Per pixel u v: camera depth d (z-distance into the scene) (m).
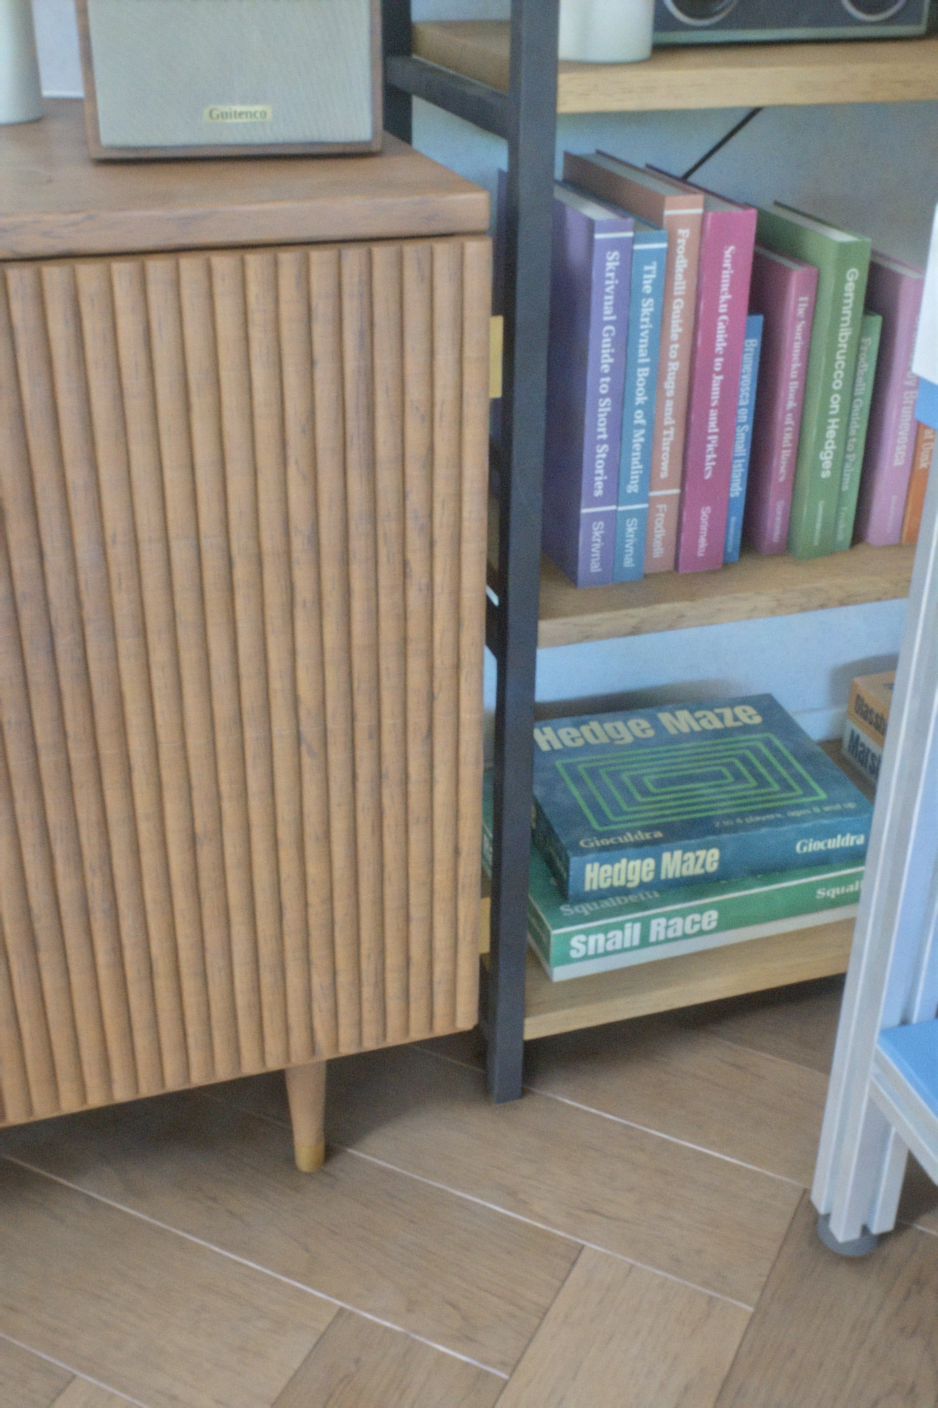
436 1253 1.222
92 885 1.009
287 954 1.086
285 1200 1.268
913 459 1.256
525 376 1.053
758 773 1.481
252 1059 1.118
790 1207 1.268
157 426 0.885
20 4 1.055
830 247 1.143
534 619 1.145
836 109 1.439
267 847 1.037
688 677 1.690
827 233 1.171
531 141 0.980
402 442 0.936
